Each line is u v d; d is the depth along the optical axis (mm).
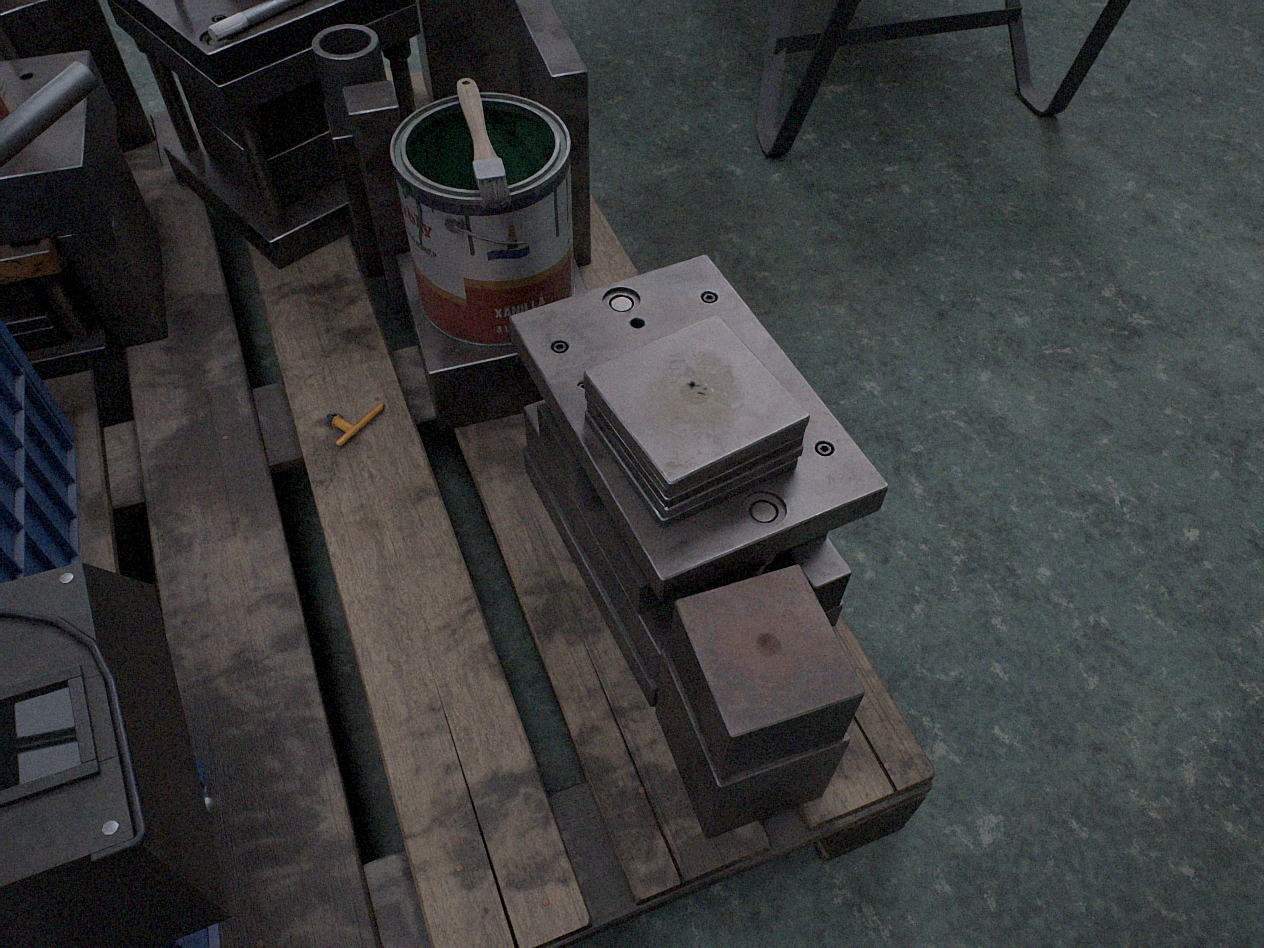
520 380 1064
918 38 1850
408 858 820
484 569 1142
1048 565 1161
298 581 1128
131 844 523
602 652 933
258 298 1401
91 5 1233
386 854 950
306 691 904
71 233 1023
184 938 715
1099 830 977
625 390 751
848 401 1307
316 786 852
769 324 1390
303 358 1150
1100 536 1187
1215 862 961
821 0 1926
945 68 1791
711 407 742
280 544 998
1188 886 947
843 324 1393
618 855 823
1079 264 1479
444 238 928
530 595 968
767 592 739
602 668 923
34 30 1207
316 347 1161
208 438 1077
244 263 1444
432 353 1029
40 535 910
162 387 1119
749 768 736
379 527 1012
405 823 835
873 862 954
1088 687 1069
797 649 711
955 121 1693
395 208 1091
